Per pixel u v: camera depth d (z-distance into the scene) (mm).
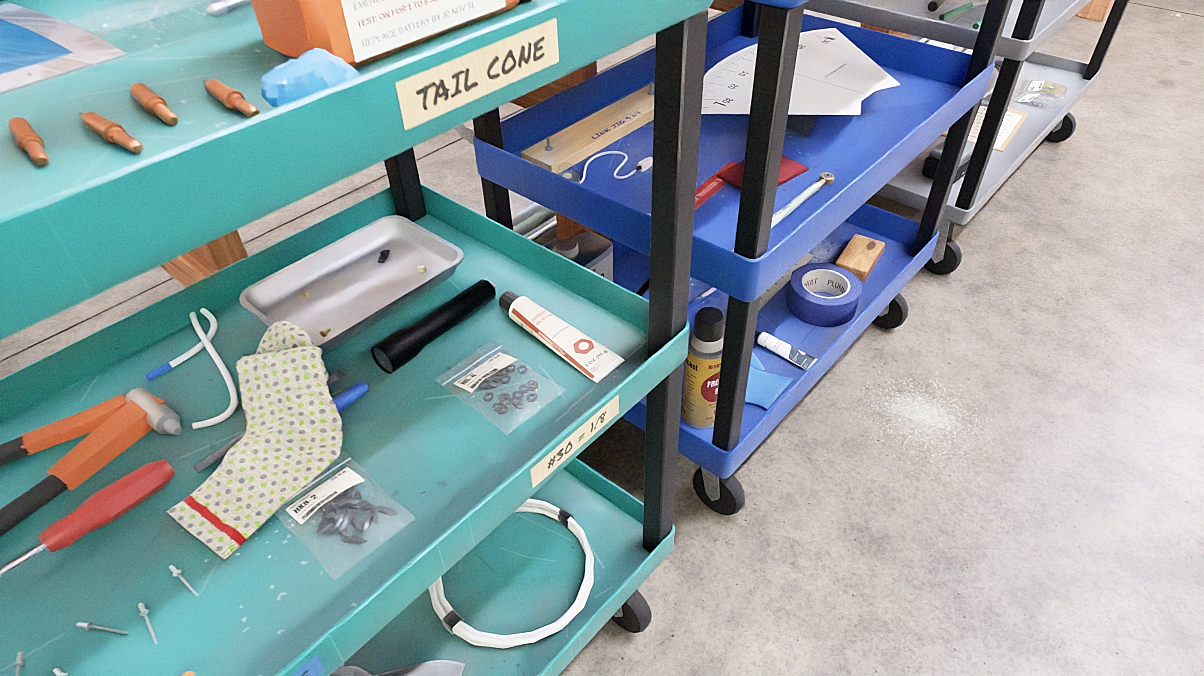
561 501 1044
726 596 1110
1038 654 1039
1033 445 1310
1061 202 1879
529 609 927
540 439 683
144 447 683
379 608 539
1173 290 1617
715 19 1364
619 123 1143
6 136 397
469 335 789
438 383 737
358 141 360
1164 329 1526
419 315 814
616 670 1031
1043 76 2025
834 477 1266
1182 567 1133
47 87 442
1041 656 1037
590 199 940
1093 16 2780
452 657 884
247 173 325
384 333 793
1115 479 1254
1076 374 1436
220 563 594
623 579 955
